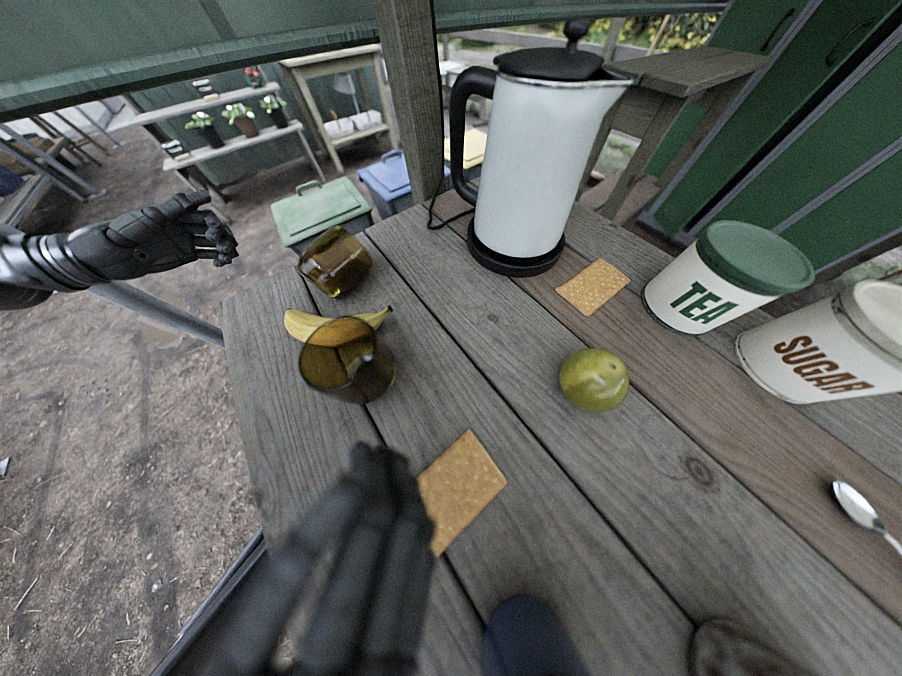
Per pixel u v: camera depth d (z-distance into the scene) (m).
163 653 0.575
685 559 0.173
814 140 0.823
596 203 0.955
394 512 0.099
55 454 0.846
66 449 0.855
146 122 1.219
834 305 0.191
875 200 0.781
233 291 1.305
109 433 0.890
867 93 0.691
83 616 0.606
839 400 0.233
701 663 0.136
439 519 0.189
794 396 0.226
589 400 0.196
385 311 0.275
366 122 1.893
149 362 1.067
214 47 0.265
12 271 0.182
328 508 0.072
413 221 0.416
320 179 1.999
